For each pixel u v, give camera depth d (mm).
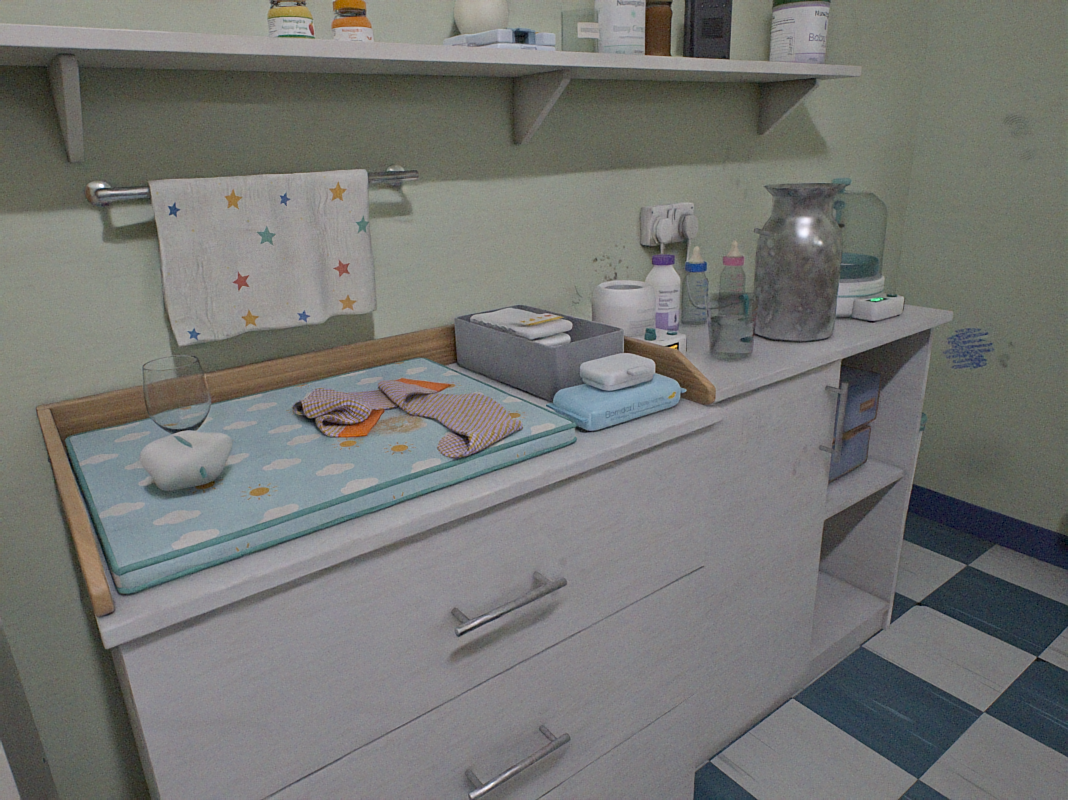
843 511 1983
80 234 1022
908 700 1719
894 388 1789
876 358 1809
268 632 767
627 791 1252
